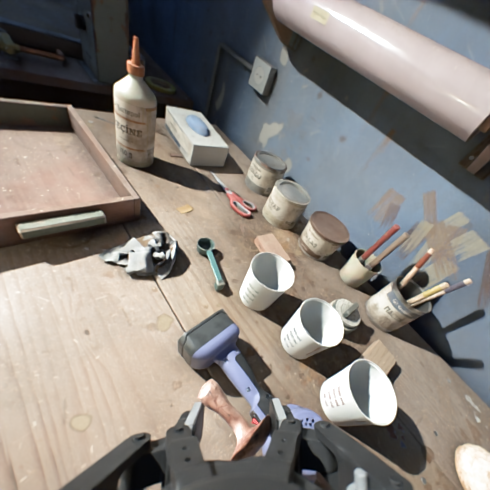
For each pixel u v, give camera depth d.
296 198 0.649
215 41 0.910
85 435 0.271
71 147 0.546
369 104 0.601
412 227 0.611
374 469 0.095
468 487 0.401
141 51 1.192
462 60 0.379
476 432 0.502
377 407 0.382
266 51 0.767
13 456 0.242
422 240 0.603
